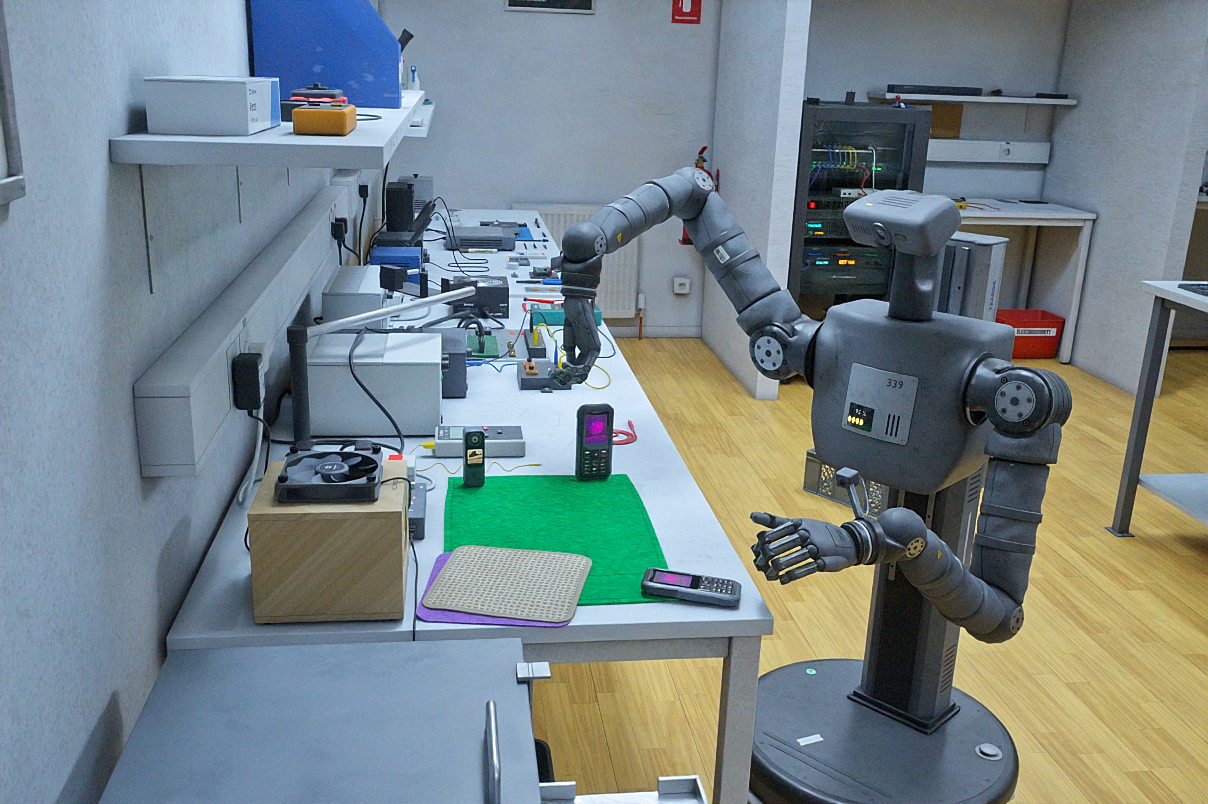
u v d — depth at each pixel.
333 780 0.969
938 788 1.946
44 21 0.972
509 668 1.157
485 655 1.180
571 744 2.480
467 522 1.679
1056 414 1.666
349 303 2.481
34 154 0.946
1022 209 5.760
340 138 1.270
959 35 5.911
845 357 1.882
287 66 1.960
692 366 5.624
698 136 5.893
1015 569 1.682
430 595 1.442
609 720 2.575
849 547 1.461
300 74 1.966
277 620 1.360
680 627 1.415
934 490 1.806
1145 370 3.575
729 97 5.548
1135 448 3.640
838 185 5.978
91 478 1.091
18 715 0.904
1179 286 3.431
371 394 1.985
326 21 1.946
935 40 5.903
